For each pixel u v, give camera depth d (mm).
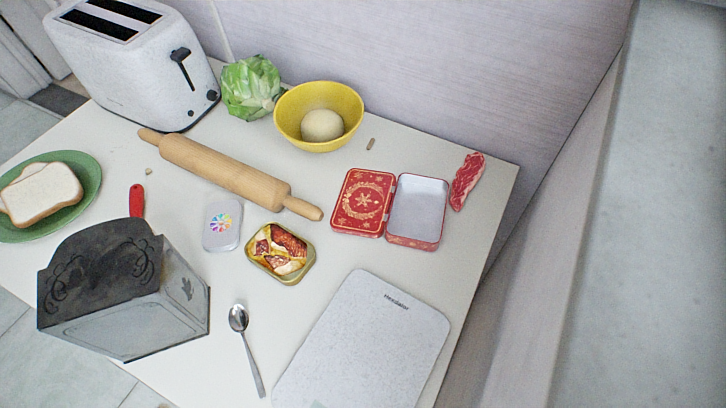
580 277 224
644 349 199
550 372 280
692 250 230
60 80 2044
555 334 303
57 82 2049
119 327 452
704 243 233
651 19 370
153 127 765
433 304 577
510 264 710
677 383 189
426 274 605
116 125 798
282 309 575
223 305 579
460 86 665
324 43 737
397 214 664
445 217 664
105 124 800
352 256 623
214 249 620
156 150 758
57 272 436
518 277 570
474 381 586
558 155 669
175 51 672
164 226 659
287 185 653
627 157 272
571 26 510
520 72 594
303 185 706
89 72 709
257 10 755
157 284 427
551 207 534
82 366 1241
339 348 525
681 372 192
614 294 215
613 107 311
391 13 620
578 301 214
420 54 653
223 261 620
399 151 751
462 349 935
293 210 638
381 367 511
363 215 646
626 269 224
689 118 294
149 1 716
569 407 184
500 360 464
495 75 618
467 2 550
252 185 642
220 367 530
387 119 816
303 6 694
